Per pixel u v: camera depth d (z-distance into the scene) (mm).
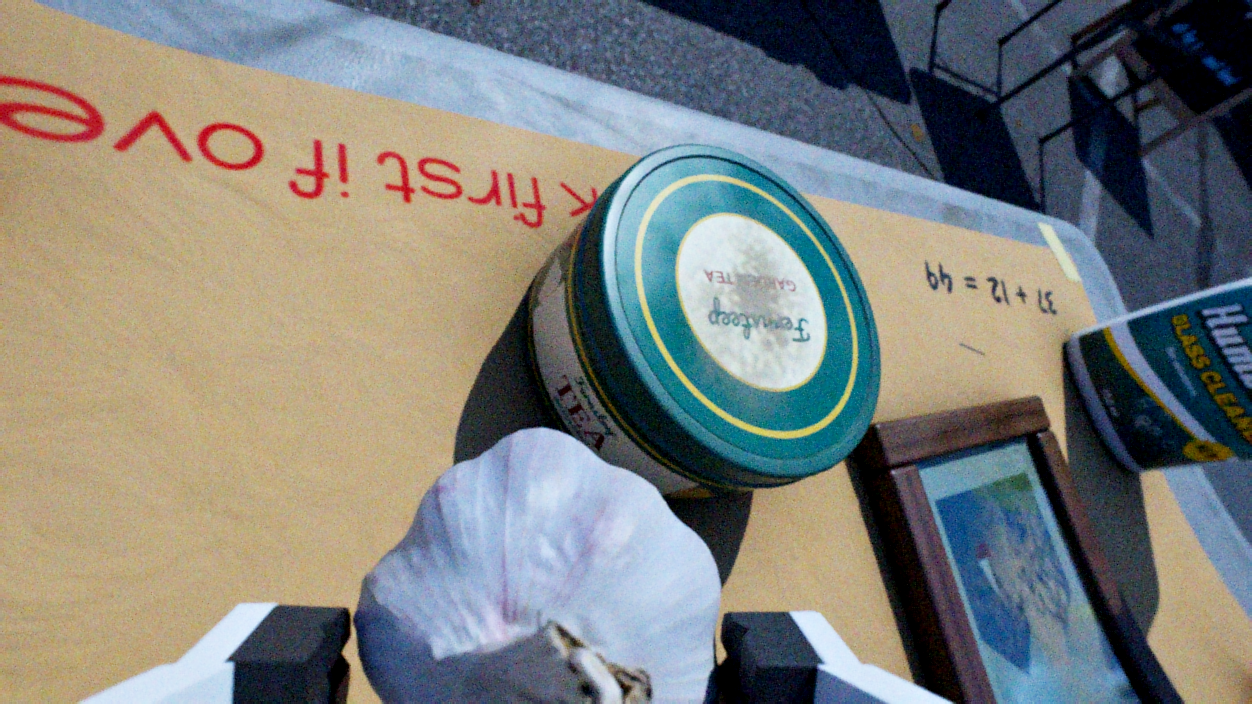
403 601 85
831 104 1892
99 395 167
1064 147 2827
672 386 189
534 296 235
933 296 398
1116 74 3618
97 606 155
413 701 82
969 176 2217
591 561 86
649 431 193
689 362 196
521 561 85
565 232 265
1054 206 2533
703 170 230
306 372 195
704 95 1587
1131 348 427
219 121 207
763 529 266
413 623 83
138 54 202
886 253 387
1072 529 363
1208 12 2962
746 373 205
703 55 1641
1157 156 3485
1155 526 446
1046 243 517
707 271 213
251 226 201
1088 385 448
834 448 215
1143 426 426
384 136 236
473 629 80
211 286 189
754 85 1716
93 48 196
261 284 197
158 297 181
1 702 146
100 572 156
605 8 1501
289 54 228
